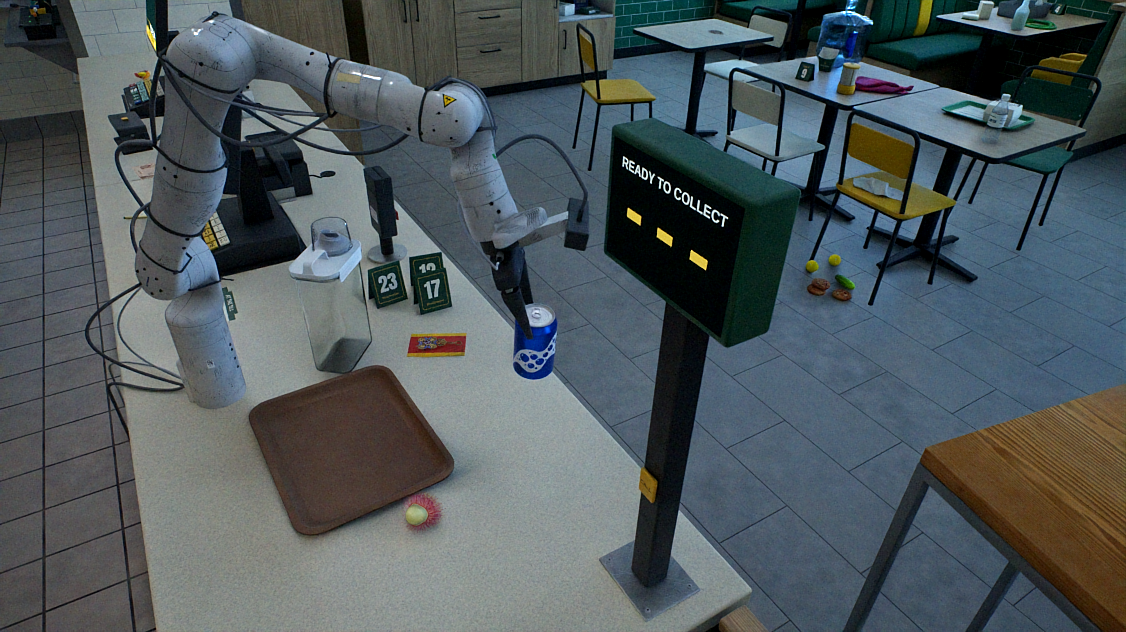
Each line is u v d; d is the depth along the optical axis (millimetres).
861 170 4730
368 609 980
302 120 2599
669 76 6467
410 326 1541
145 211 1120
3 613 1926
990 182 4623
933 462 1161
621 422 2626
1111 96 4786
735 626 958
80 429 2514
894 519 1272
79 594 1980
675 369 788
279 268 1726
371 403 1326
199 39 848
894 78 3887
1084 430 1216
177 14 3307
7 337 2945
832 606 2017
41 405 2611
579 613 984
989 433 1203
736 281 644
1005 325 3236
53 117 4762
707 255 668
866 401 2765
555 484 1178
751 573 2100
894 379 2885
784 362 2958
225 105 902
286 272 1712
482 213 955
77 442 2462
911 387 2845
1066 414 1249
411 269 1617
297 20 3728
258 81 2977
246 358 1432
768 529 2236
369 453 1220
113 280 1660
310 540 1072
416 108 882
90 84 2877
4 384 2701
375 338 1501
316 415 1295
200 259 1168
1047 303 3405
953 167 3450
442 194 4227
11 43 3114
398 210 2008
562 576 1032
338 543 1068
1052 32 5043
